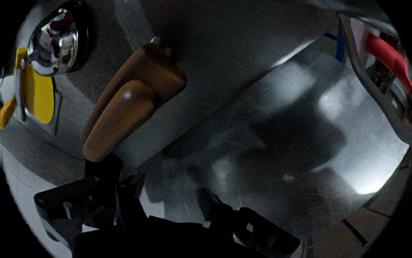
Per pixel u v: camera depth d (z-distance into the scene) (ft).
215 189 0.658
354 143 0.277
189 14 0.256
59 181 0.410
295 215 0.331
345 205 0.195
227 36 0.325
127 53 0.297
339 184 0.265
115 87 0.212
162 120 0.548
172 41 0.309
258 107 0.725
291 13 0.258
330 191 0.281
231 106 0.882
